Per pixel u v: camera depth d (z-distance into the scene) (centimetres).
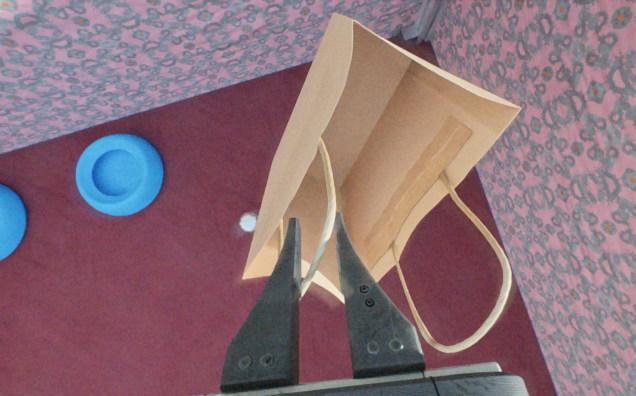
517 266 74.3
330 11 67.5
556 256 59.8
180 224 80.5
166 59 67.1
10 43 52.5
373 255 31.0
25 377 77.5
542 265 64.8
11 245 78.7
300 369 76.0
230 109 83.4
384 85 43.0
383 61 41.3
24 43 53.3
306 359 76.2
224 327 77.5
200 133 82.9
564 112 48.3
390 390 8.6
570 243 55.2
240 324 77.5
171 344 77.4
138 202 77.4
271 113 83.0
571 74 45.2
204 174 81.7
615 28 37.5
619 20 36.9
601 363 56.4
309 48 78.2
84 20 52.4
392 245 28.2
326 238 14.4
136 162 82.2
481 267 77.4
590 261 51.9
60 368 77.5
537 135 55.3
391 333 10.4
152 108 83.7
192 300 78.4
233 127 82.9
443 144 26.9
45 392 77.0
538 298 69.7
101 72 65.2
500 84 61.0
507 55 56.8
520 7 50.7
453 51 74.1
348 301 11.6
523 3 49.8
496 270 77.2
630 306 46.9
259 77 84.2
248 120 83.0
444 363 75.3
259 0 59.0
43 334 78.5
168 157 82.5
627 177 41.5
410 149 32.6
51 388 77.1
